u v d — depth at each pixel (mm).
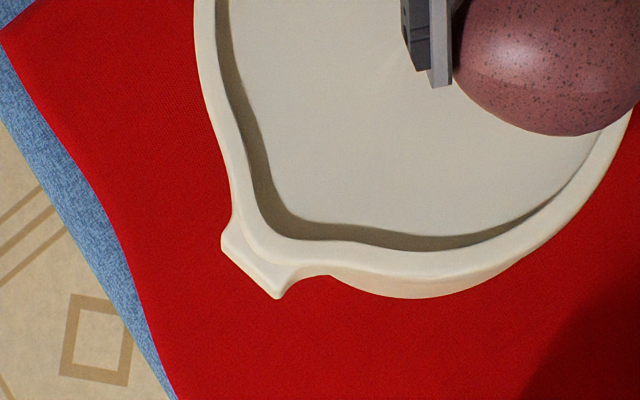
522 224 695
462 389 837
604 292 849
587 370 841
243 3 724
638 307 848
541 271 851
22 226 1737
